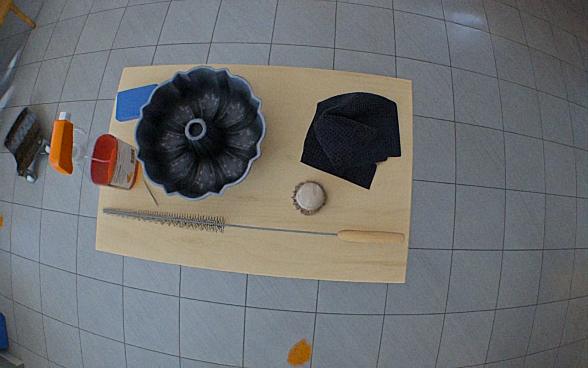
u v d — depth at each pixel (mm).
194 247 668
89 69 1651
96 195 1571
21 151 1508
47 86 1640
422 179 1604
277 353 1502
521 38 1723
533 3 1770
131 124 695
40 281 1506
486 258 1564
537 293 1543
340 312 1529
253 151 666
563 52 1728
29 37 1688
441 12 1720
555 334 1512
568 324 1517
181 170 679
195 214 676
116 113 667
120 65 1654
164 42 1670
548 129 1653
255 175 686
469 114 1647
